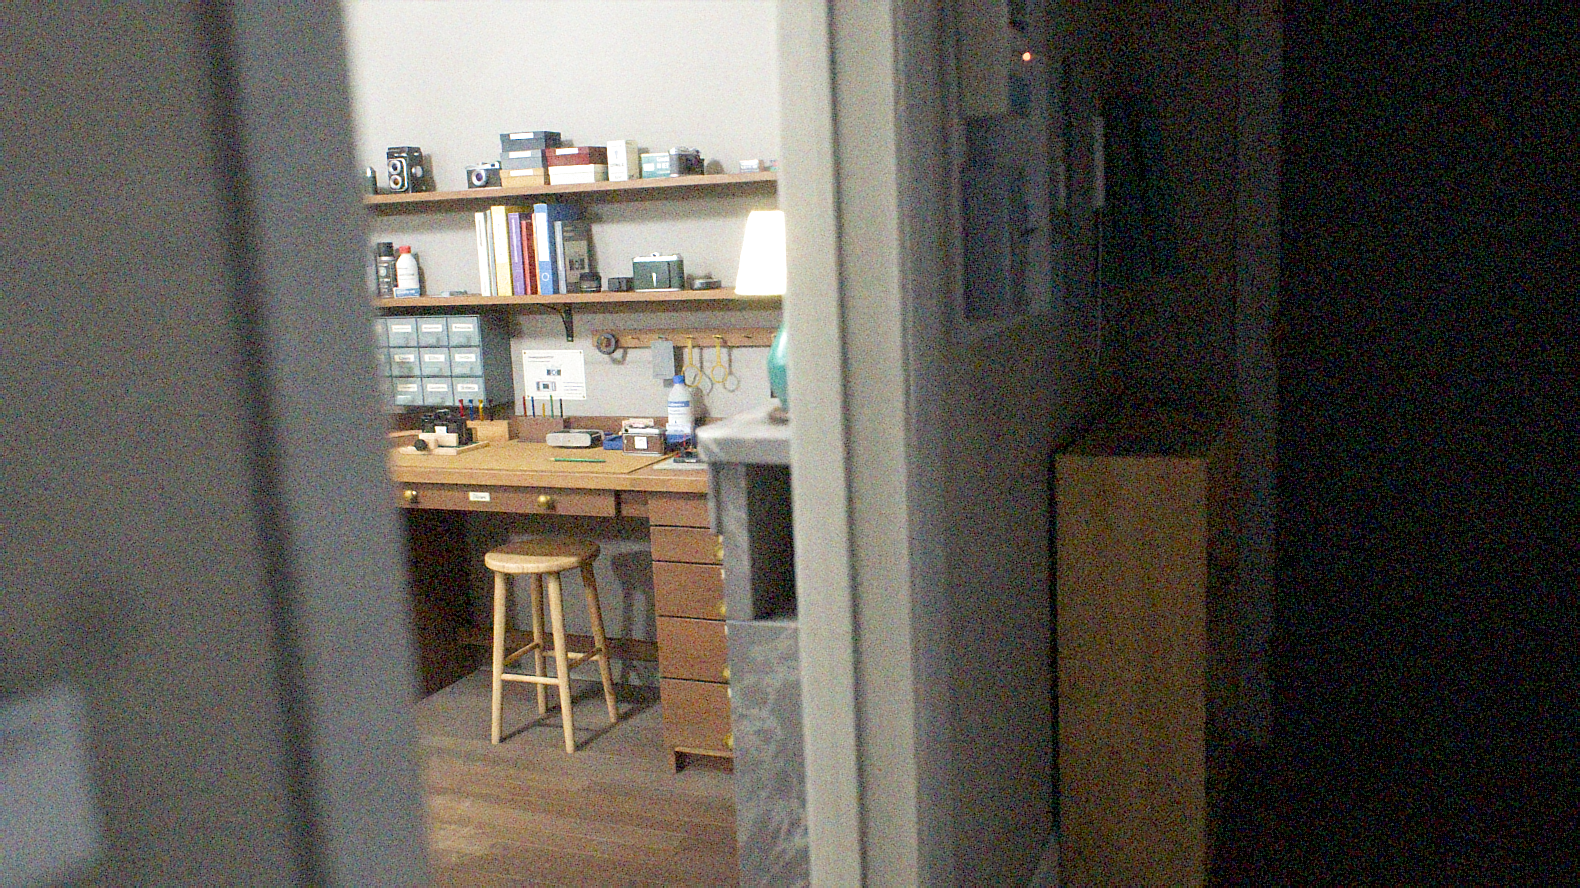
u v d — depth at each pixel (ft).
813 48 5.422
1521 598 10.366
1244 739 11.280
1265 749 11.202
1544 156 9.802
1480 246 10.055
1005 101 5.920
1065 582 8.351
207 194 2.141
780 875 7.295
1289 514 10.884
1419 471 10.480
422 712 12.989
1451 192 10.065
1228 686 10.834
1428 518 10.514
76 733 1.907
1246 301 10.675
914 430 5.606
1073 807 8.586
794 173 5.582
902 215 5.462
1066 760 8.549
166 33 2.060
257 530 2.255
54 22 1.882
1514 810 9.898
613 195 12.647
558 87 12.666
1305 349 10.623
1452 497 10.424
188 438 2.116
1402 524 10.592
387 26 13.250
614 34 12.359
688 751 11.168
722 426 7.148
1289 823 9.855
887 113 5.392
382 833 2.488
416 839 2.587
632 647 13.048
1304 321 10.590
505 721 12.649
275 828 2.308
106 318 1.971
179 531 2.104
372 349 2.446
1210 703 10.912
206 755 2.164
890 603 5.755
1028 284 6.761
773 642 7.064
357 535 2.408
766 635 7.072
